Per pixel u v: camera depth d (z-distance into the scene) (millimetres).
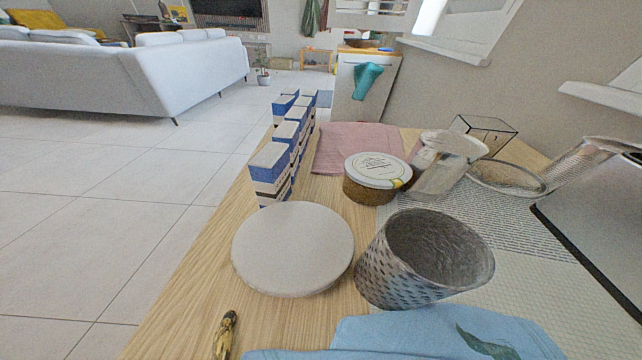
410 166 281
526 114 510
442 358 145
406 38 1461
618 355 166
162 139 1703
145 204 1123
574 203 246
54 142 1581
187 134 1795
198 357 153
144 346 156
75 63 1453
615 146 272
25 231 953
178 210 1101
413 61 1275
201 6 3737
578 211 241
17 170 1296
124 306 733
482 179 328
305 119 332
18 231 951
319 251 189
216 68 2318
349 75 1550
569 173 292
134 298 755
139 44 1620
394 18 1426
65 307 721
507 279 213
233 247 190
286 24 3950
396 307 165
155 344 157
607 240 213
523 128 513
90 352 631
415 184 285
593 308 194
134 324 693
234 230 245
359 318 165
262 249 188
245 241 195
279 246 191
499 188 307
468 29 788
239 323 171
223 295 187
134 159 1457
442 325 155
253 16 3805
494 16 664
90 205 1098
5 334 655
